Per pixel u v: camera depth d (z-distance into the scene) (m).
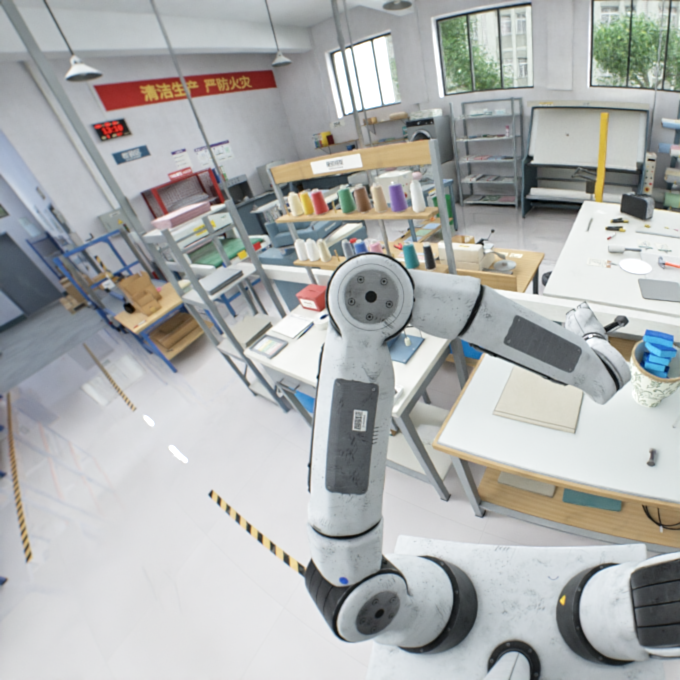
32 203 3.242
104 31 1.854
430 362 1.133
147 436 1.792
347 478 0.299
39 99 1.964
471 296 0.356
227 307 3.061
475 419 1.034
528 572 0.493
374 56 4.631
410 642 0.341
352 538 0.304
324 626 1.036
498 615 0.436
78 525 1.170
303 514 1.462
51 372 2.466
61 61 2.028
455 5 3.686
